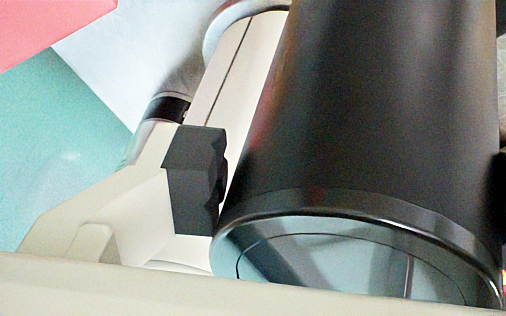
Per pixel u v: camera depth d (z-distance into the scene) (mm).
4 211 2966
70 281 69
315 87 103
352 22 112
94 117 2061
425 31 108
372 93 97
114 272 71
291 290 68
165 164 102
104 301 66
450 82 102
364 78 100
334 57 106
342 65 104
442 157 91
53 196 2666
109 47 523
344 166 88
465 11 118
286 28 132
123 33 503
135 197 97
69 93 1983
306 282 104
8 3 375
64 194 2620
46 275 70
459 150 94
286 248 95
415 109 95
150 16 478
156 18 478
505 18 207
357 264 93
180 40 492
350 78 101
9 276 70
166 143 107
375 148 90
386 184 85
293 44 120
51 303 66
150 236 105
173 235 111
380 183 85
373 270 94
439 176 89
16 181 2641
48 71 1914
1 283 68
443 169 90
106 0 384
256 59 392
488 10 127
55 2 379
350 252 91
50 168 2454
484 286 88
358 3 115
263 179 95
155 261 305
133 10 478
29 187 2656
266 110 111
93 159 2302
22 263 72
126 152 515
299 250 95
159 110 535
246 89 374
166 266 301
